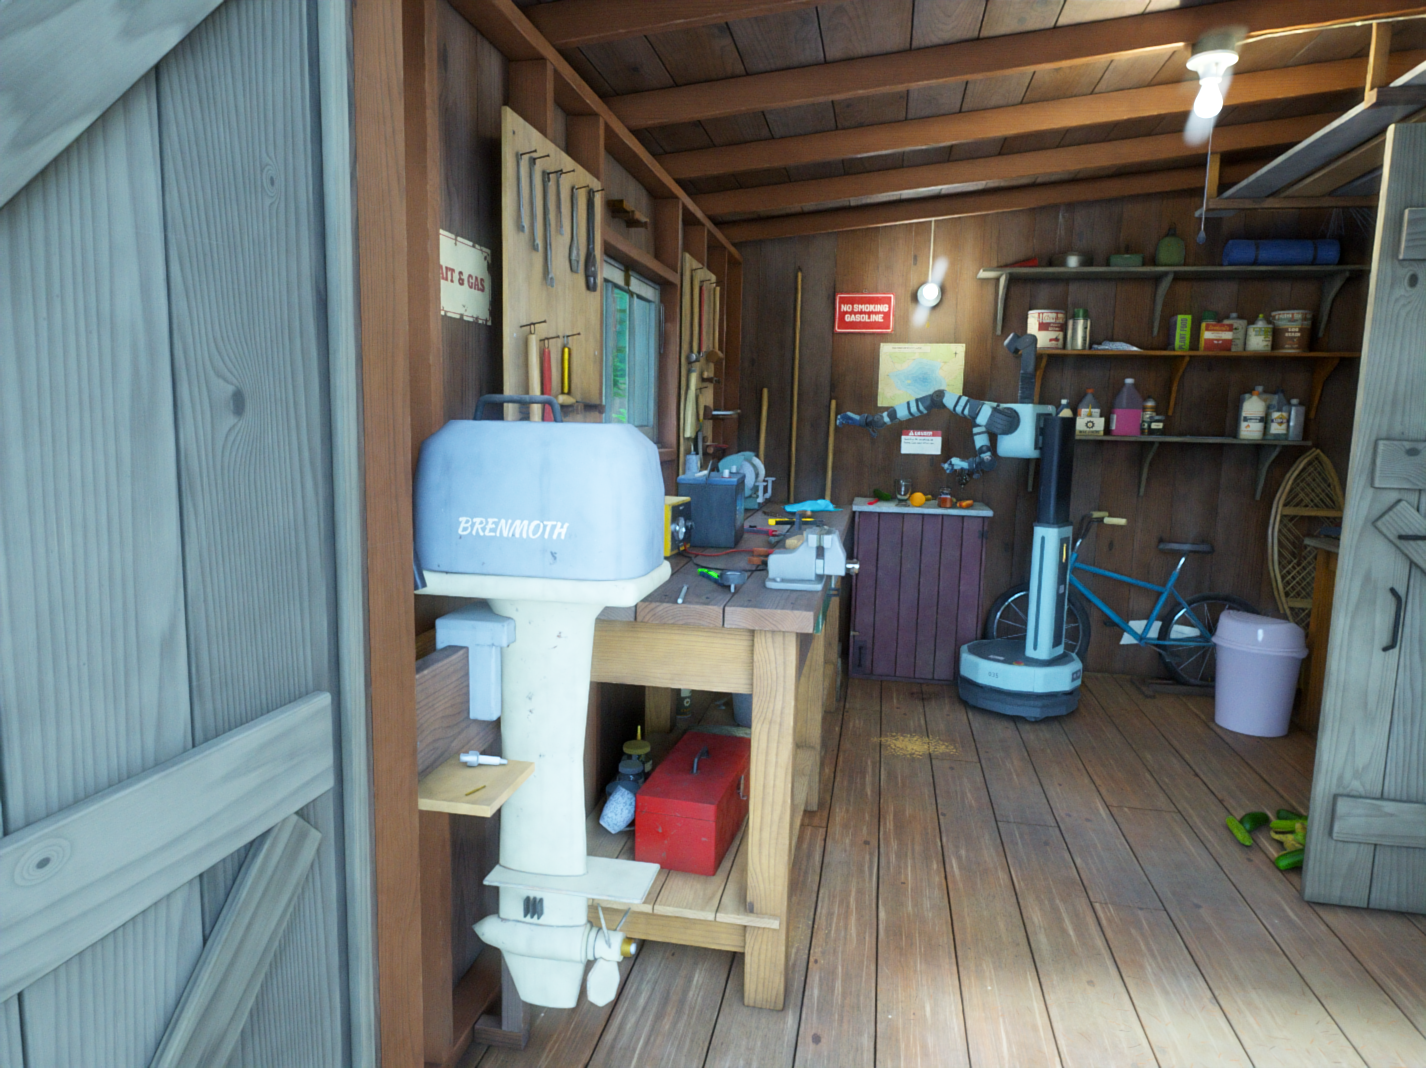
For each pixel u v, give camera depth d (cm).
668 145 311.7
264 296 71.7
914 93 279.5
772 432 482.9
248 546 71.3
